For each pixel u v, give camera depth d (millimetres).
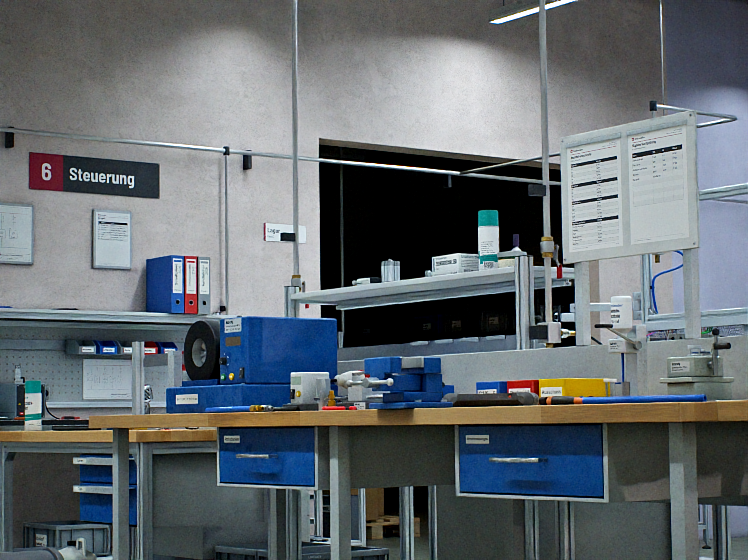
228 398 5254
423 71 10845
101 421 5393
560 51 11574
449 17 11009
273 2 10197
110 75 9501
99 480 6013
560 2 10305
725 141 12497
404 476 4659
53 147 9258
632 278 11814
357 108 10509
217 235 9837
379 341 17317
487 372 4985
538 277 5165
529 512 4891
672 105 12190
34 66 9228
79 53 9397
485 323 16132
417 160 17754
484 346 5132
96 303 9340
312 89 10318
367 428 4598
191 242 9729
